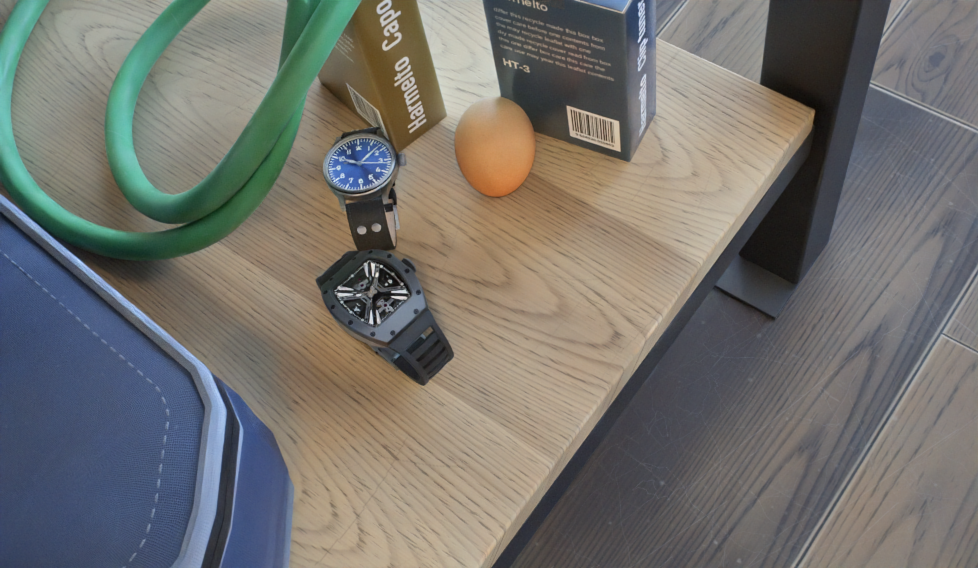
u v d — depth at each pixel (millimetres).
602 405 545
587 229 589
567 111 592
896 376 749
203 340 583
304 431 550
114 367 446
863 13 549
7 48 691
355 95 617
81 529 411
